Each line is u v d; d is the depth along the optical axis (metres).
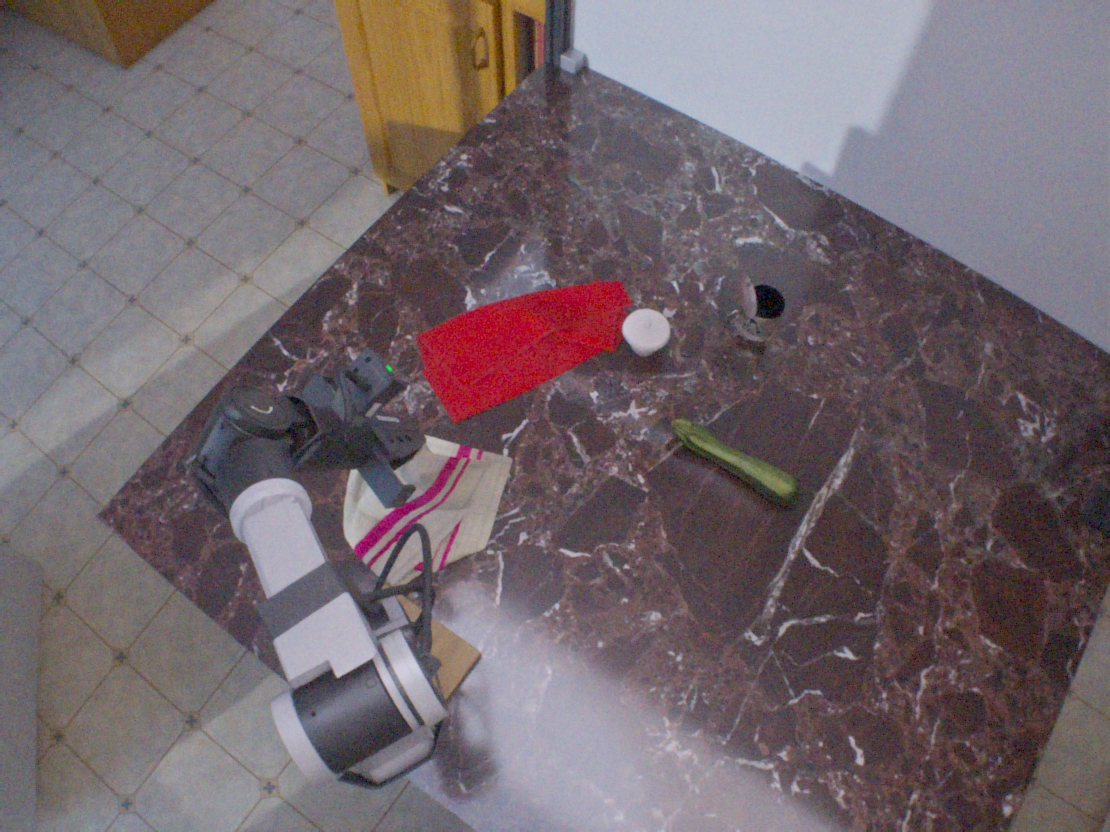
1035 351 1.090
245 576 0.944
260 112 2.444
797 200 1.192
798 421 1.038
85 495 1.904
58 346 2.082
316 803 1.626
